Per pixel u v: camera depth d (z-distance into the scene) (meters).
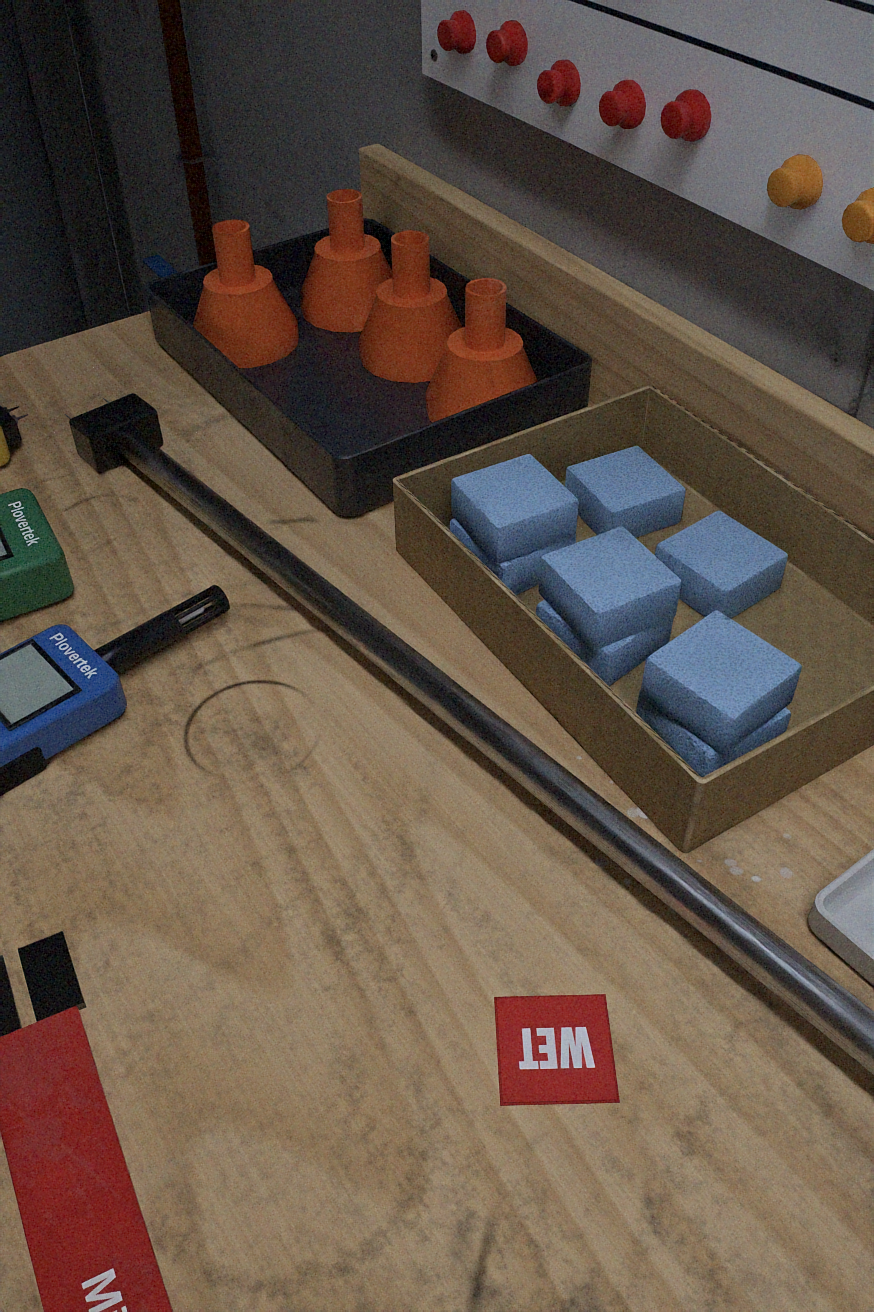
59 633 0.554
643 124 0.604
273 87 0.991
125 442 0.687
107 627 0.599
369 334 0.764
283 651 0.584
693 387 0.661
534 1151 0.399
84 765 0.531
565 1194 0.388
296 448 0.671
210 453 0.714
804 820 0.502
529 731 0.543
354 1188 0.391
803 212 0.539
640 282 0.692
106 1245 0.374
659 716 0.516
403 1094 0.415
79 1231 0.377
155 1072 0.422
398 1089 0.416
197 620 0.580
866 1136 0.401
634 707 0.548
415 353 0.753
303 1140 0.403
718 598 0.576
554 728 0.544
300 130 0.981
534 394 0.688
